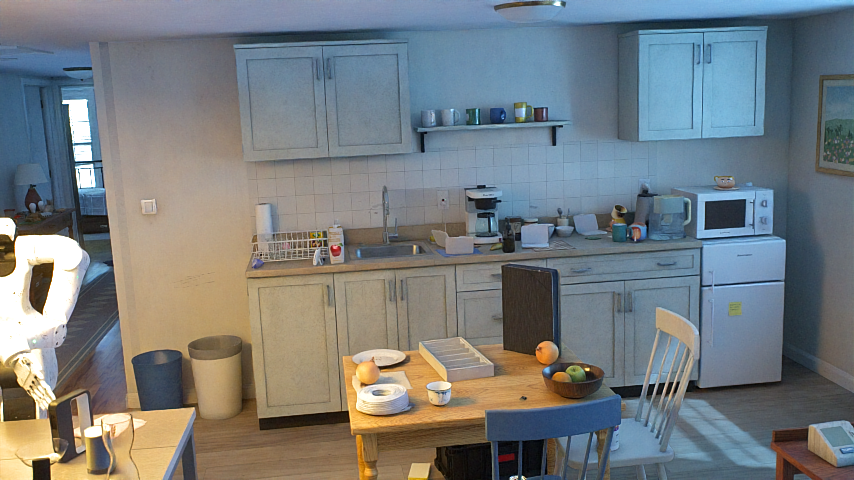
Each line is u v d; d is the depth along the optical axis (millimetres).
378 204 4943
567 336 4598
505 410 2307
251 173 4816
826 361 4972
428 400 2819
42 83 9052
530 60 4918
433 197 4978
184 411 2690
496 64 4896
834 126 4728
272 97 4446
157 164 4744
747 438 4176
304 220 4902
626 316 4616
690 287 4636
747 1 3847
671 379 4717
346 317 4411
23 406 2911
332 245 4356
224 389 4682
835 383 4870
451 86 4884
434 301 4466
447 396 2741
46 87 9313
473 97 4911
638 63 4675
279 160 4824
